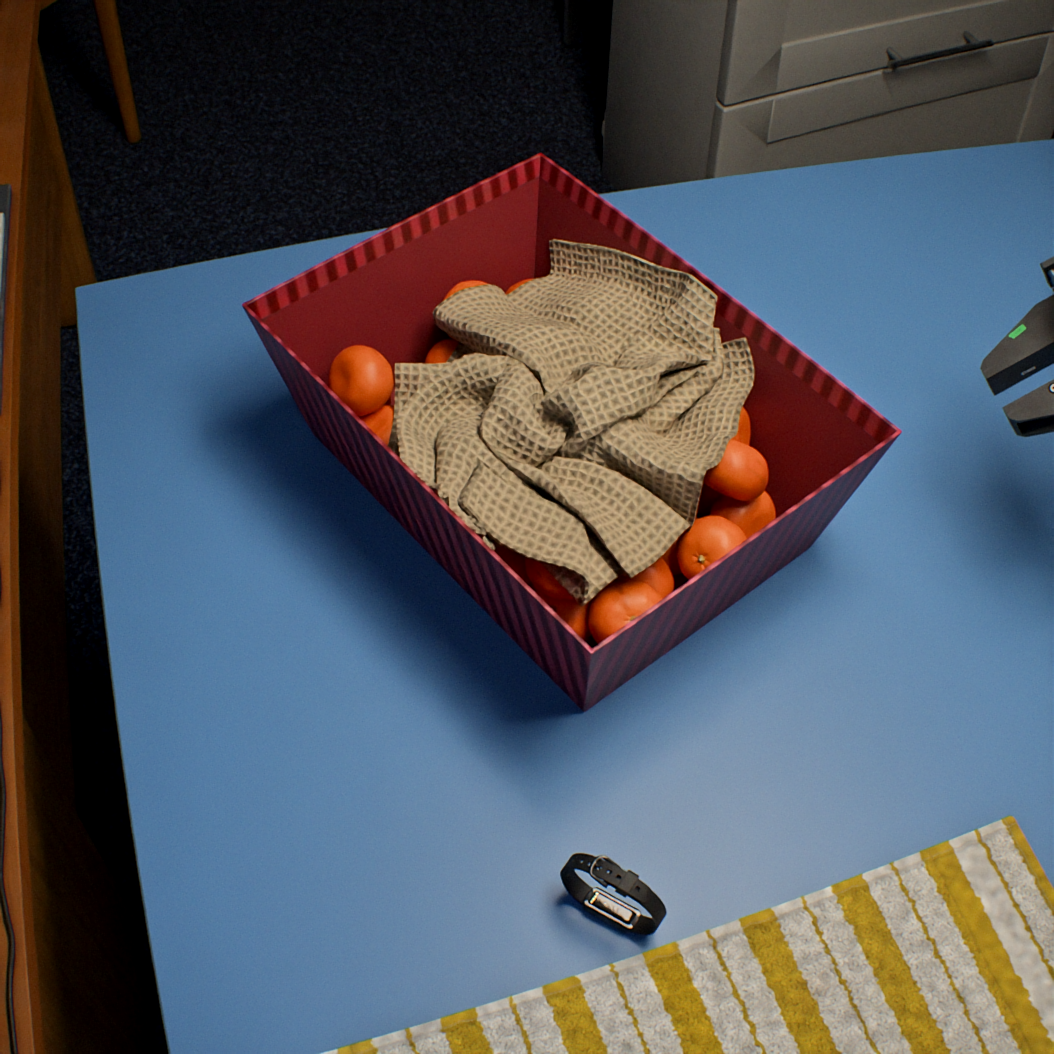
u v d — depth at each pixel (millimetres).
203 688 985
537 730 971
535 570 962
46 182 1945
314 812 930
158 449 1116
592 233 1116
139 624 1016
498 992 857
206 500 1086
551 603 984
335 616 1024
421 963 868
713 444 994
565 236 1142
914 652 1012
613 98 2411
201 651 1004
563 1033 837
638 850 918
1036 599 1041
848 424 988
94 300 1219
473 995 856
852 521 1084
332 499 1088
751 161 2192
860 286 1243
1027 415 908
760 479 992
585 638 991
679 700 987
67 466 2132
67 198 2096
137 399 1148
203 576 1043
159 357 1177
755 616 1030
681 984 857
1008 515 1090
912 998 850
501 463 970
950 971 860
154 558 1052
